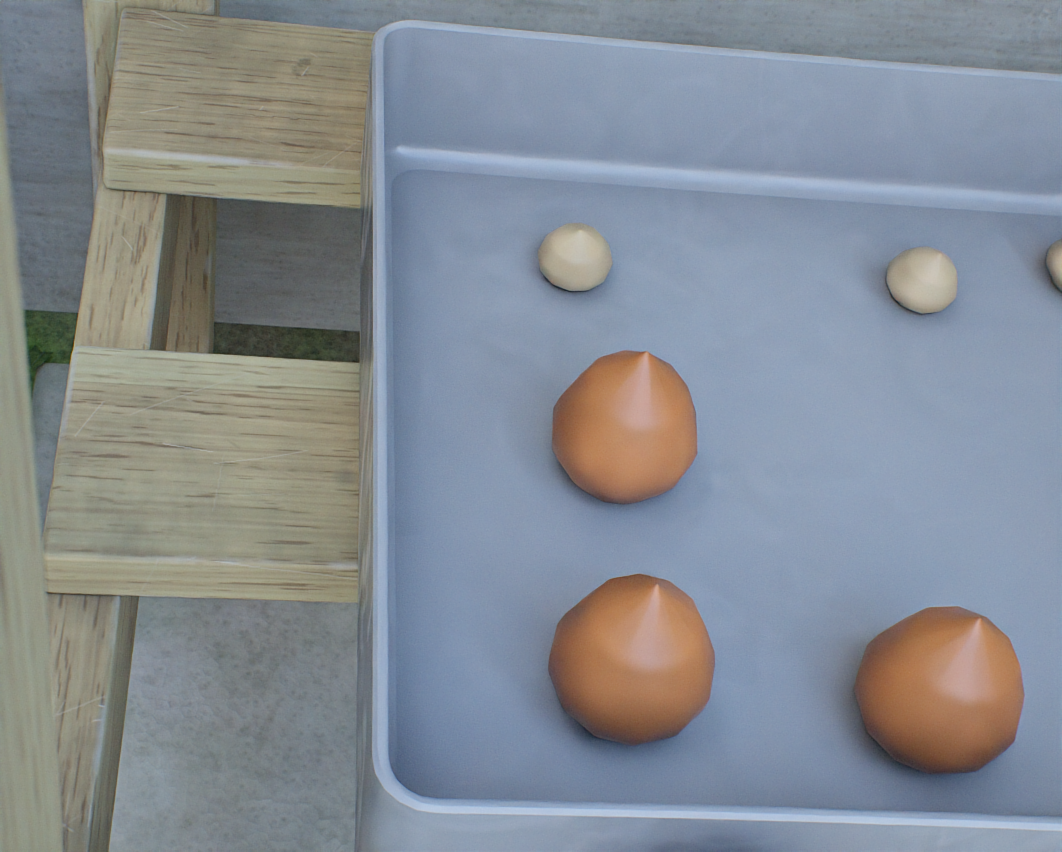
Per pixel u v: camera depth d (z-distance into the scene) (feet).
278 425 1.520
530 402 1.565
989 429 1.631
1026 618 1.488
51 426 2.446
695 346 1.645
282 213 2.495
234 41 1.860
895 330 1.701
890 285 1.706
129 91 1.781
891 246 1.783
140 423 1.499
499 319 1.629
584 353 1.617
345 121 1.803
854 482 1.561
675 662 1.266
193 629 2.262
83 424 1.489
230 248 2.537
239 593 1.448
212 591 1.444
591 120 1.746
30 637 0.585
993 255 1.797
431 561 1.432
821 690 1.407
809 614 1.455
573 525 1.479
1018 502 1.575
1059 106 1.775
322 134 1.784
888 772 1.366
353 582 1.448
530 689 1.365
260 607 2.299
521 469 1.512
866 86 1.739
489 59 1.686
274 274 2.578
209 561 1.418
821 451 1.580
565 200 1.755
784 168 1.808
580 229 1.632
